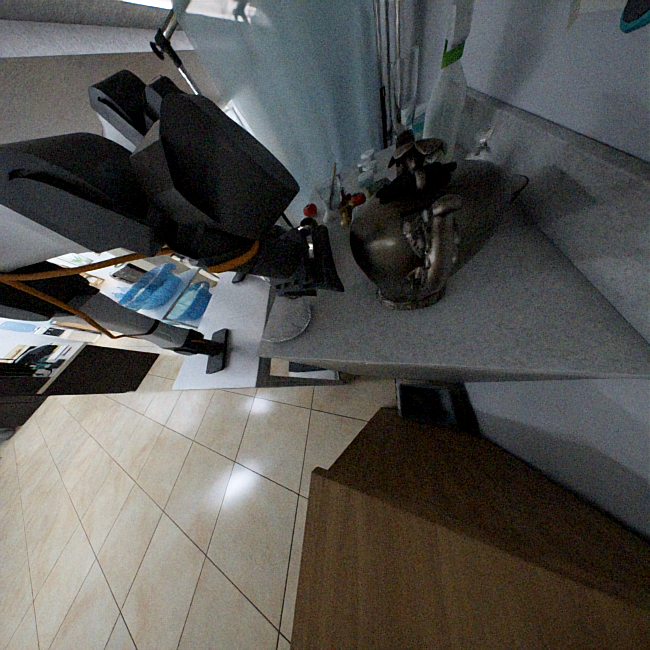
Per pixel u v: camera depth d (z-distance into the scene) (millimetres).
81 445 2100
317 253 206
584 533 177
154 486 1311
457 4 245
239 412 1328
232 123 89
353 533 182
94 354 1942
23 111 1481
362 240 165
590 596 118
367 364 313
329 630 157
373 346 276
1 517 2033
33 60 1234
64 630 1044
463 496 218
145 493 1314
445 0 502
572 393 253
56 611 1129
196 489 1150
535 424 331
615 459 209
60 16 1310
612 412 207
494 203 118
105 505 1425
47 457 2323
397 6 495
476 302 244
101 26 1549
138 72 2014
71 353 1867
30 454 2616
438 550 154
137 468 1487
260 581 782
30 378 1591
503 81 320
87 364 1892
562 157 216
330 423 1003
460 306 250
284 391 1251
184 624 819
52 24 1304
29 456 2594
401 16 507
